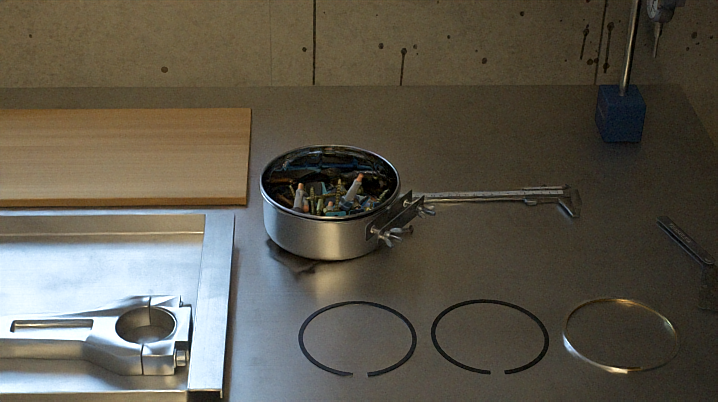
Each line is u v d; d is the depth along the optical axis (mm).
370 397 1179
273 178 1425
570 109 1672
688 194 1495
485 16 1679
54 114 1612
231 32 1675
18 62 1686
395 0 1660
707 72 1740
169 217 1388
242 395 1178
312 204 1407
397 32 1686
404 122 1634
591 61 1722
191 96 1685
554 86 1728
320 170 1463
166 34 1673
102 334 1206
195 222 1393
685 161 1561
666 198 1486
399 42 1694
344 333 1259
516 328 1271
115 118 1605
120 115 1612
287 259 1367
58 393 1133
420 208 1362
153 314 1249
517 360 1228
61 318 1226
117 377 1191
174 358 1187
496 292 1322
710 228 1433
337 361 1222
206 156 1528
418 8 1668
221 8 1656
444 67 1718
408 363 1221
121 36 1671
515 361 1227
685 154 1576
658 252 1390
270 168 1413
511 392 1188
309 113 1650
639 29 1699
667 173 1535
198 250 1372
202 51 1689
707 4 1683
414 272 1350
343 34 1684
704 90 1755
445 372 1211
